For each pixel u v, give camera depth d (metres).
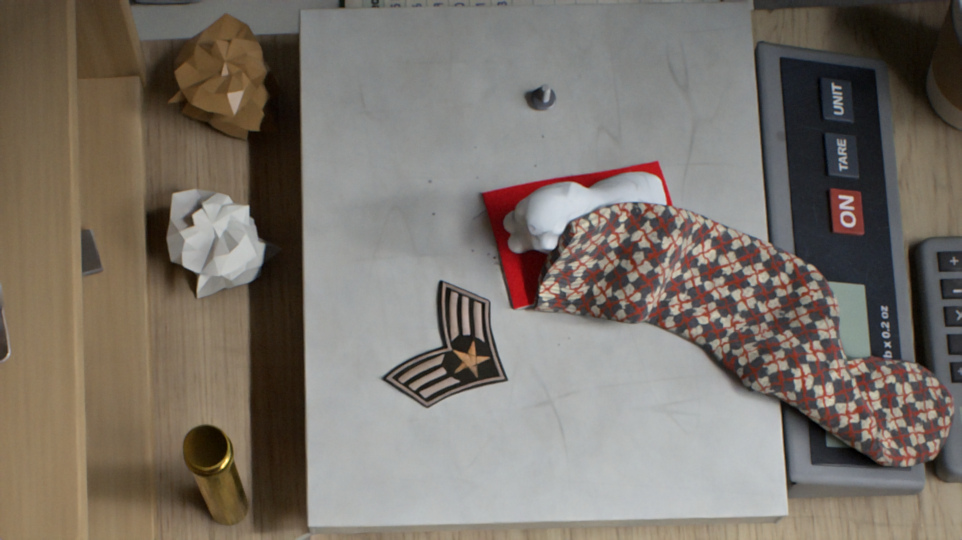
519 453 0.960
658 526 1.015
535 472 0.958
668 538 1.014
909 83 1.078
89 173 1.035
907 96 1.076
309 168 0.993
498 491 0.955
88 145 1.039
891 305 1.009
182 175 1.055
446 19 1.014
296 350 1.033
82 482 0.752
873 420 0.956
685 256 0.968
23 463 0.748
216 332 1.035
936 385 1.002
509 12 1.016
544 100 0.997
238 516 0.997
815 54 1.033
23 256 0.768
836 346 0.959
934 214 1.060
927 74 1.076
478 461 0.958
